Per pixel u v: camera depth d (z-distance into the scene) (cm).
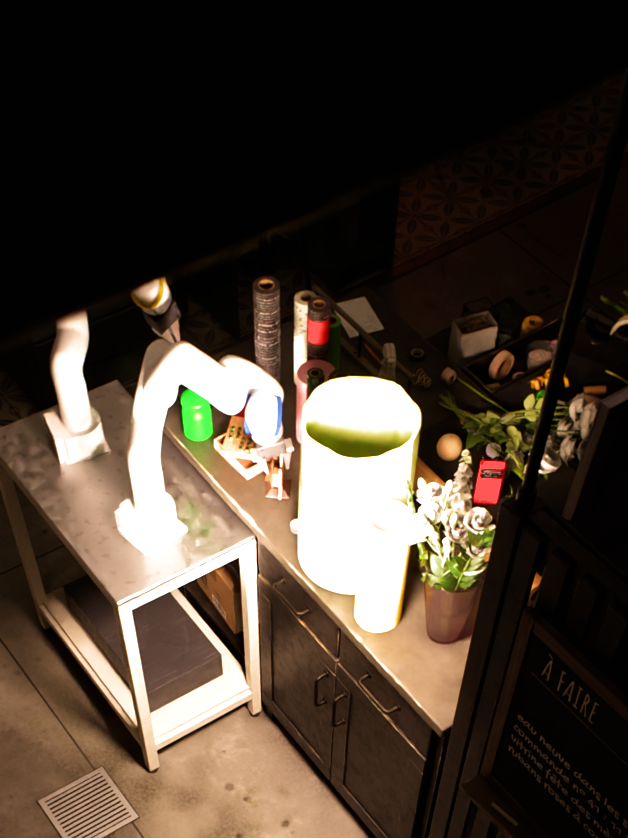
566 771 211.2
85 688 369.1
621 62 27.1
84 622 359.0
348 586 272.2
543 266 487.1
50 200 20.8
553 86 26.2
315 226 468.4
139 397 276.2
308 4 21.4
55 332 408.4
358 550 261.7
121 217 21.9
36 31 19.0
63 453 308.6
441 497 230.2
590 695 192.8
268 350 299.5
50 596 370.1
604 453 189.7
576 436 304.1
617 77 556.2
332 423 262.6
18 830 340.3
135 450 273.7
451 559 238.2
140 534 288.3
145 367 261.3
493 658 216.7
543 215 504.8
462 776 252.6
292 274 484.3
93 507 302.0
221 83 21.3
